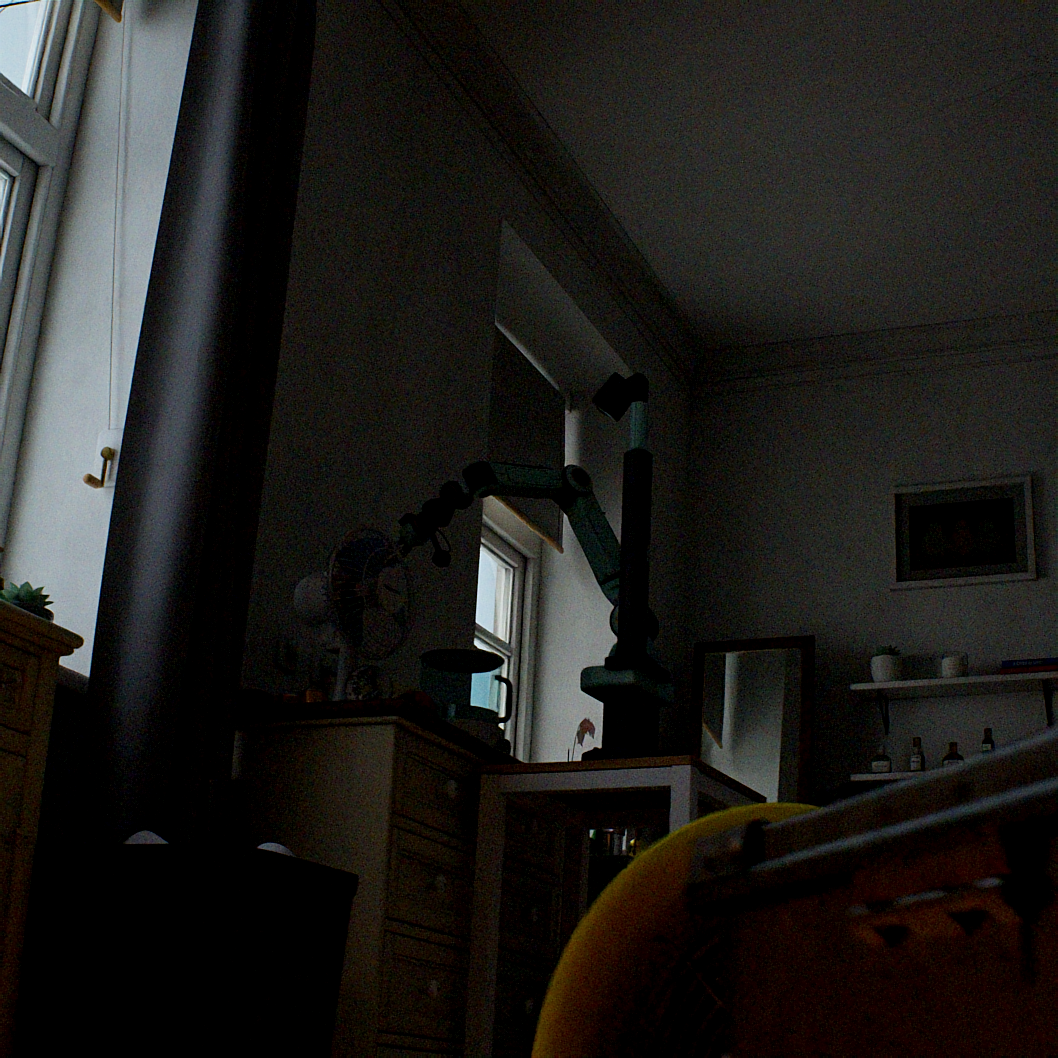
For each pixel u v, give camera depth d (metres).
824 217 4.866
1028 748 0.549
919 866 0.602
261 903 1.944
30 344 3.049
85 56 3.267
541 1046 1.169
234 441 2.766
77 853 2.025
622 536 3.002
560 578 5.214
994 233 4.884
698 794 2.789
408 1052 2.610
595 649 5.088
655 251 5.119
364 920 2.576
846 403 5.589
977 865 0.568
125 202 3.109
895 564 5.307
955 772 0.590
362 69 3.707
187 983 1.899
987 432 5.362
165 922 1.938
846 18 3.967
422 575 3.773
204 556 2.660
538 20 4.054
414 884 2.702
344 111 3.611
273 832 2.690
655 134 4.507
